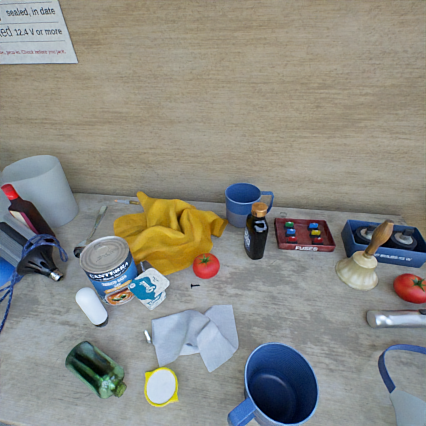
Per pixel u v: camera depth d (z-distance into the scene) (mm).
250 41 473
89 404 372
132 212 719
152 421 354
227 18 455
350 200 669
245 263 564
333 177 632
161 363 410
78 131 660
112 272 433
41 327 465
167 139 635
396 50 448
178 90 552
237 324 457
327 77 492
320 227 642
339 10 425
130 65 533
